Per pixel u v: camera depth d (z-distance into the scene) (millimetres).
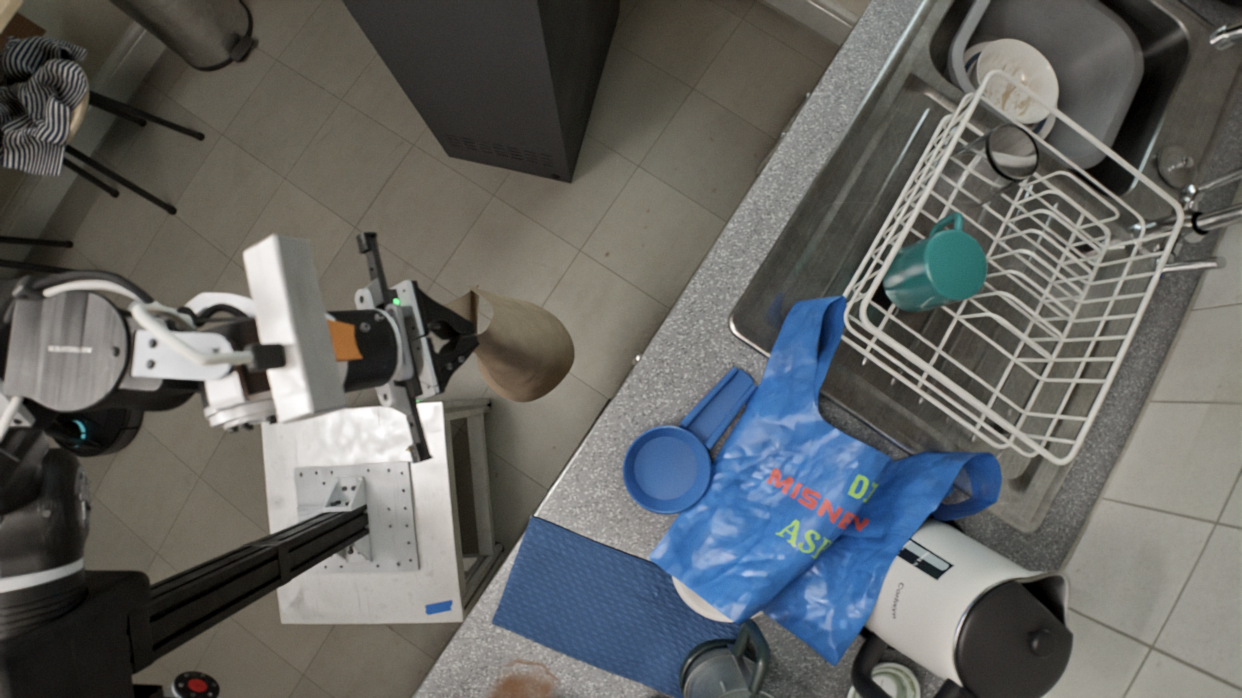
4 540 367
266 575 719
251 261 260
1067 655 426
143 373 259
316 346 262
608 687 640
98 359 255
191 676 610
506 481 1557
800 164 689
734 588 587
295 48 1674
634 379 669
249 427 313
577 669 642
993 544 648
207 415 285
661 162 1626
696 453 652
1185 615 473
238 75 1670
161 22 1402
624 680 640
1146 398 668
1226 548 472
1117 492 629
